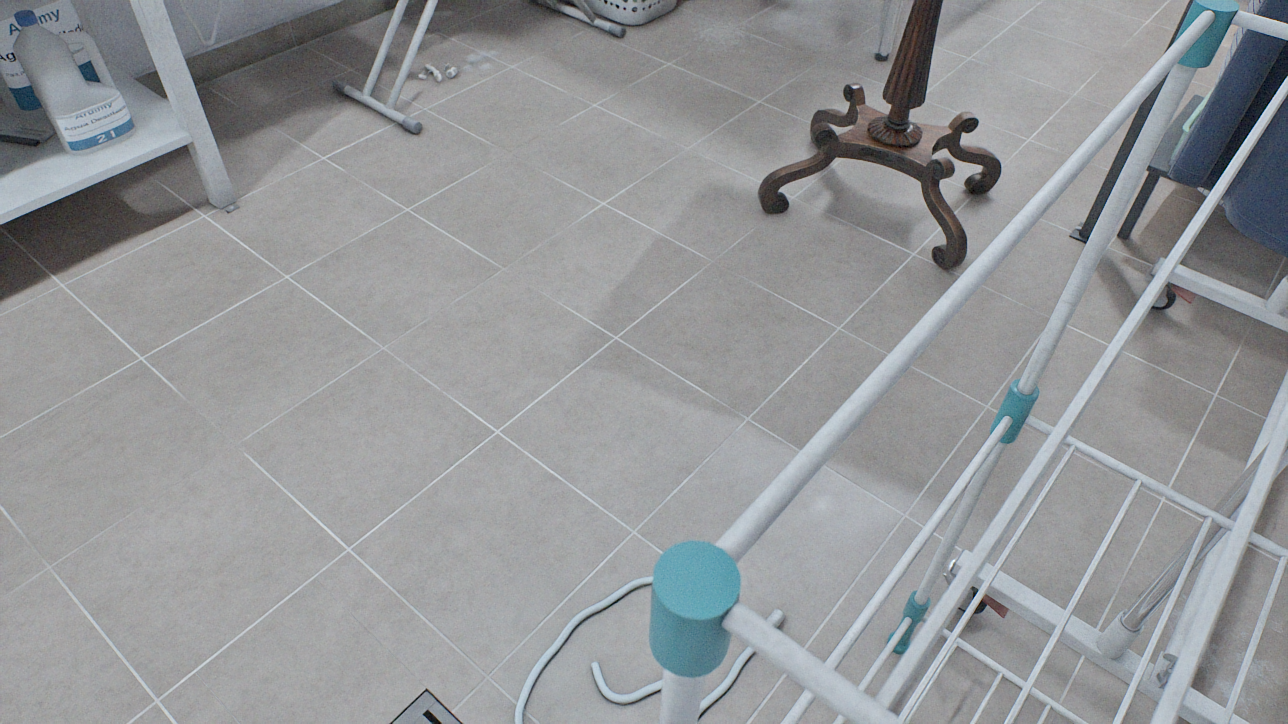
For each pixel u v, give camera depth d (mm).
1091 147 476
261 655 1264
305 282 1840
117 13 2165
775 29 2737
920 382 1680
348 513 1439
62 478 1474
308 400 1610
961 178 2177
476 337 1737
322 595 1334
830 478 1514
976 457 875
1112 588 1376
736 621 275
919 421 1610
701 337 1753
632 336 1750
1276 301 1669
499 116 2329
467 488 1480
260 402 1603
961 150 2022
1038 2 2930
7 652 1258
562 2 2837
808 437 1577
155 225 1964
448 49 2589
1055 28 2793
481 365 1683
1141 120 1793
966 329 1789
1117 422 1621
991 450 885
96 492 1455
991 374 1700
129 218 1979
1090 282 1904
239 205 2024
